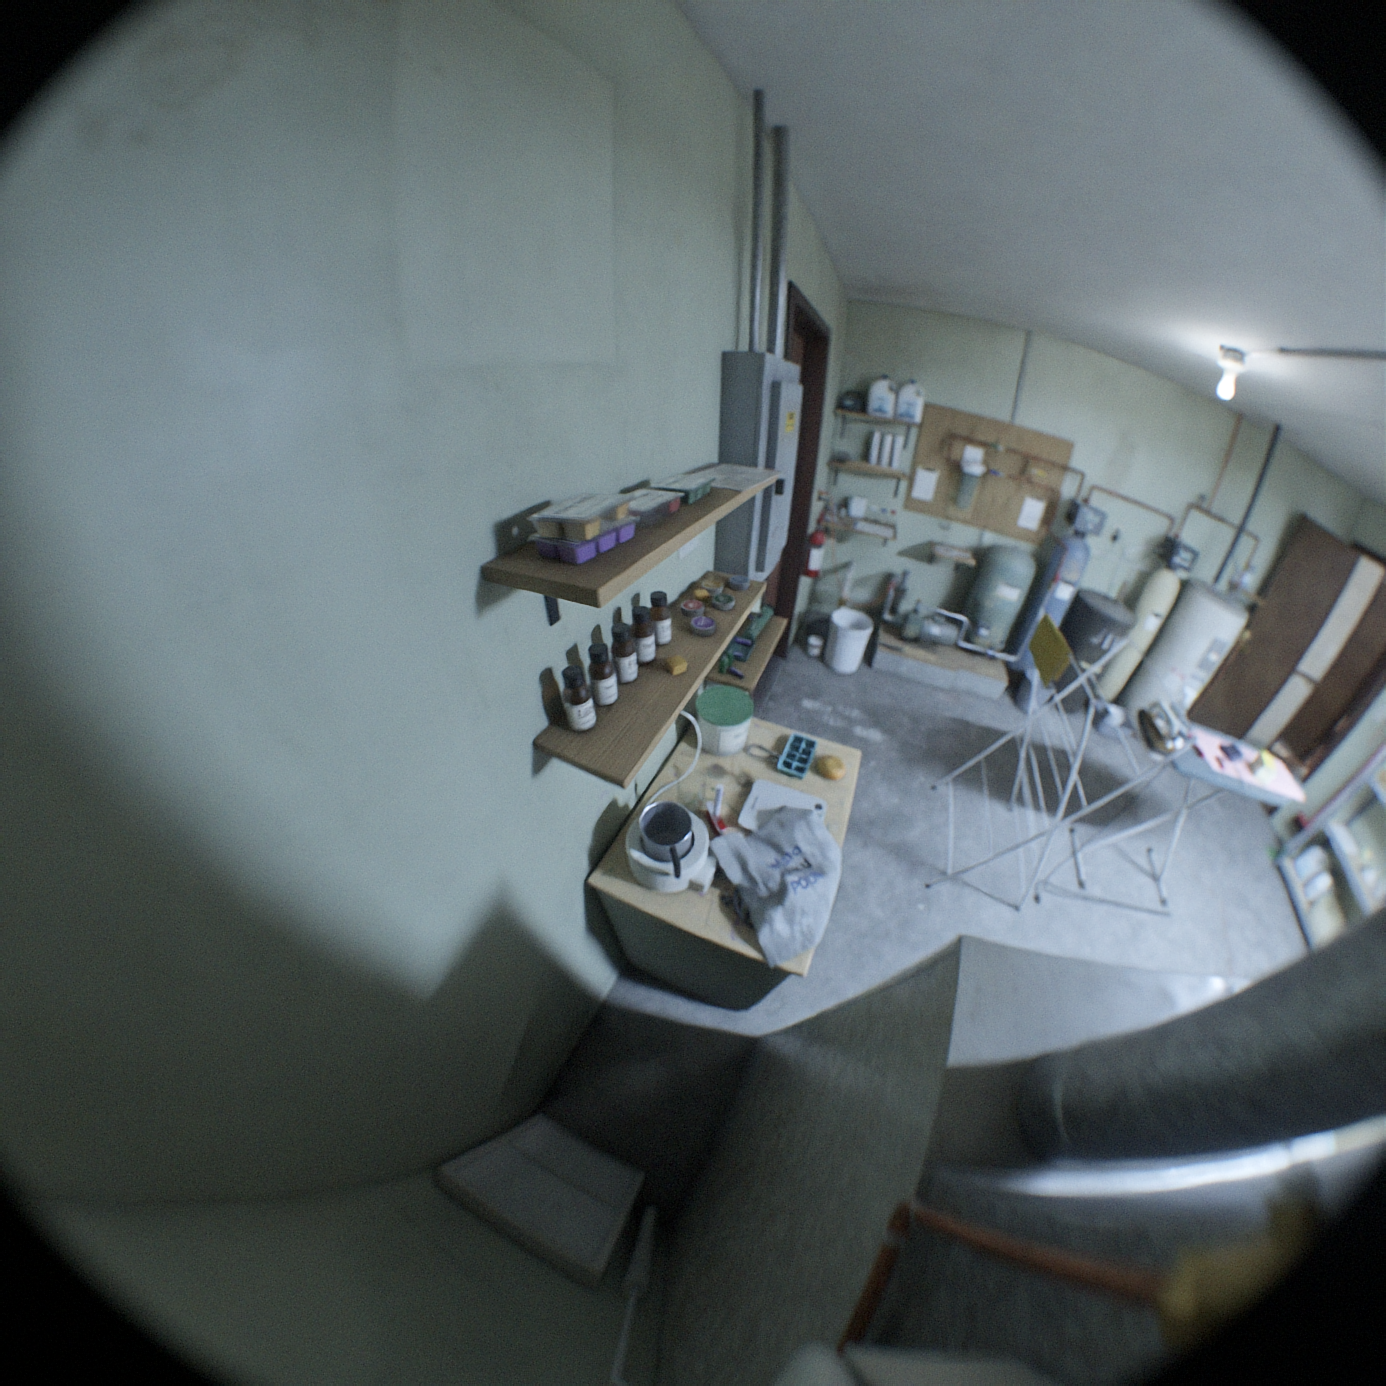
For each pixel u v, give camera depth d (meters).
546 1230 0.363
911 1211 0.096
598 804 0.786
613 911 0.914
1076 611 2.154
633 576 0.380
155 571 0.130
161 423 0.108
